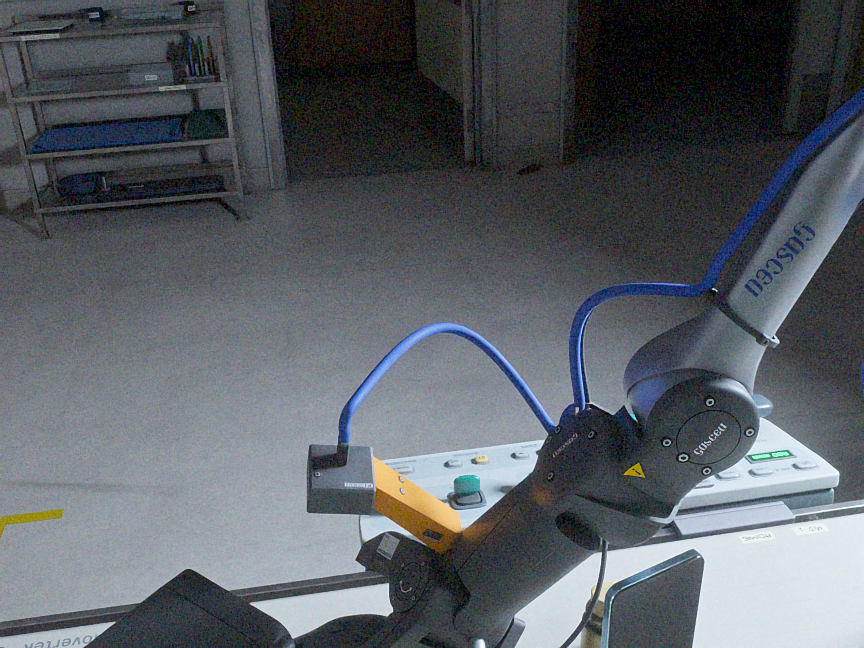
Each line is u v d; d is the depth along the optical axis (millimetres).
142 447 2398
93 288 3361
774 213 479
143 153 4175
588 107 5218
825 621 728
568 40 4241
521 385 603
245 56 4051
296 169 4625
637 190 4118
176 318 3101
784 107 4783
